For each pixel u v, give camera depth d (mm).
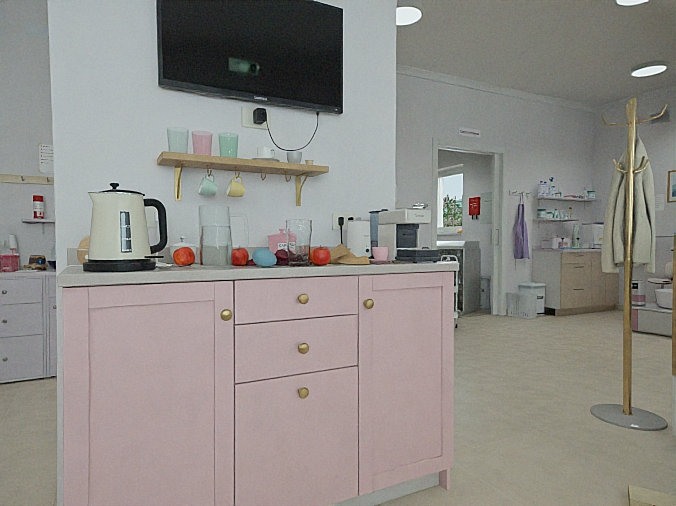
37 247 3485
